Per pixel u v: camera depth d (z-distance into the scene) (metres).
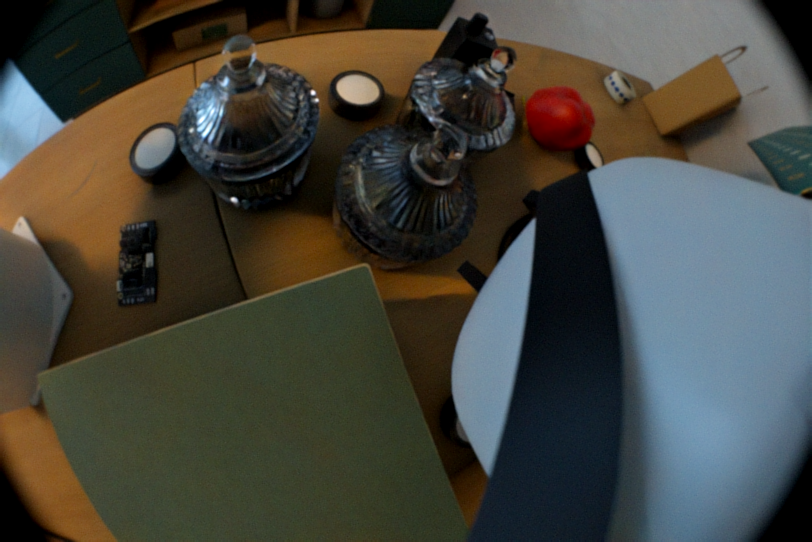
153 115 0.179
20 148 0.546
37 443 0.086
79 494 0.096
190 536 0.061
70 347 0.129
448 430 0.210
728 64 0.355
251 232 0.201
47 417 0.102
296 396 0.088
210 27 0.854
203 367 0.079
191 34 0.830
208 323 0.082
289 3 0.963
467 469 0.219
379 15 1.164
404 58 0.275
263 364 0.086
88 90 0.615
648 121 0.518
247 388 0.083
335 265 0.218
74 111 0.634
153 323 0.164
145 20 0.574
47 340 0.113
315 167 0.224
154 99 0.180
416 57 0.281
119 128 0.165
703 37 0.382
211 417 0.077
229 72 0.110
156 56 0.835
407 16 1.235
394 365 0.101
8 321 0.068
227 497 0.072
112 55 0.575
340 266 0.219
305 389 0.089
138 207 0.170
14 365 0.072
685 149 0.647
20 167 0.109
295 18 1.001
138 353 0.071
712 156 0.561
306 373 0.090
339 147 0.234
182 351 0.077
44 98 0.430
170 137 0.169
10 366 0.067
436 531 0.094
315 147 0.227
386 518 0.089
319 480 0.084
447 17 1.302
